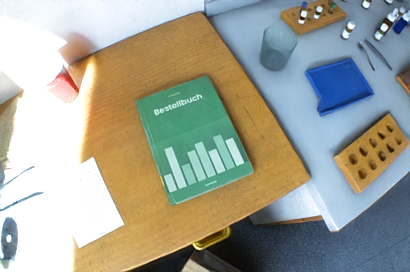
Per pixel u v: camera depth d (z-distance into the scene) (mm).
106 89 534
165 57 560
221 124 480
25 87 546
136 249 415
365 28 626
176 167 452
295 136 507
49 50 498
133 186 457
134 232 426
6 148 482
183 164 454
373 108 528
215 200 445
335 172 477
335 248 1216
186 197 433
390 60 583
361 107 529
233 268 1087
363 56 585
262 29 614
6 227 421
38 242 413
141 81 538
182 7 585
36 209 438
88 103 523
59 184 458
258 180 457
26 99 528
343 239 1232
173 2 558
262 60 577
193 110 492
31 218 430
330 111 511
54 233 421
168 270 1209
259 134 489
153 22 588
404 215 1250
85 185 457
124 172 467
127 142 488
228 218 433
